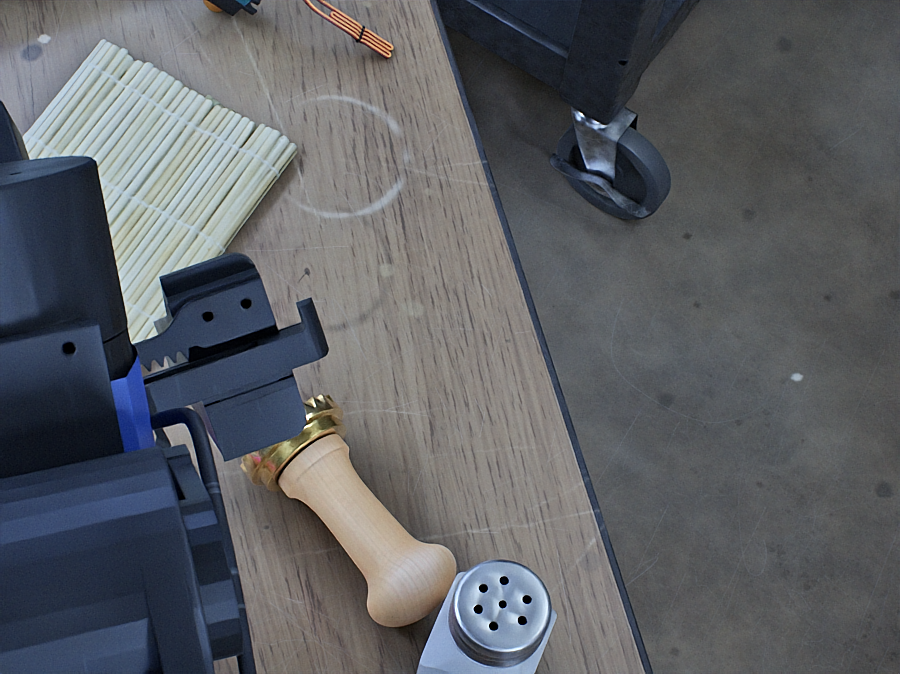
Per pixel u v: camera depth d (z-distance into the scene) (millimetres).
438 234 922
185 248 891
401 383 879
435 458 862
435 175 938
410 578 784
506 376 886
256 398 563
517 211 1820
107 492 373
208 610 378
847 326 1792
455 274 911
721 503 1687
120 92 933
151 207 903
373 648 814
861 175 1881
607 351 1753
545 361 893
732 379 1751
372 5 987
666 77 1918
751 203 1851
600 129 1719
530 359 892
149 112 929
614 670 820
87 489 374
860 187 1873
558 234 1811
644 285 1792
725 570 1655
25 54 950
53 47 954
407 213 926
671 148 1874
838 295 1808
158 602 362
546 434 873
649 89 1908
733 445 1717
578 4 1703
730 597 1643
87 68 935
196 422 437
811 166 1880
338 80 961
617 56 1615
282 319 890
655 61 1927
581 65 1654
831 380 1761
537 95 1891
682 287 1795
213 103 942
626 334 1764
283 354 550
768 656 1620
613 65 1627
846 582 1661
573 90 1688
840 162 1886
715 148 1880
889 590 1661
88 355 412
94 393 414
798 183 1869
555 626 827
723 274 1807
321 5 984
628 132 1734
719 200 1849
